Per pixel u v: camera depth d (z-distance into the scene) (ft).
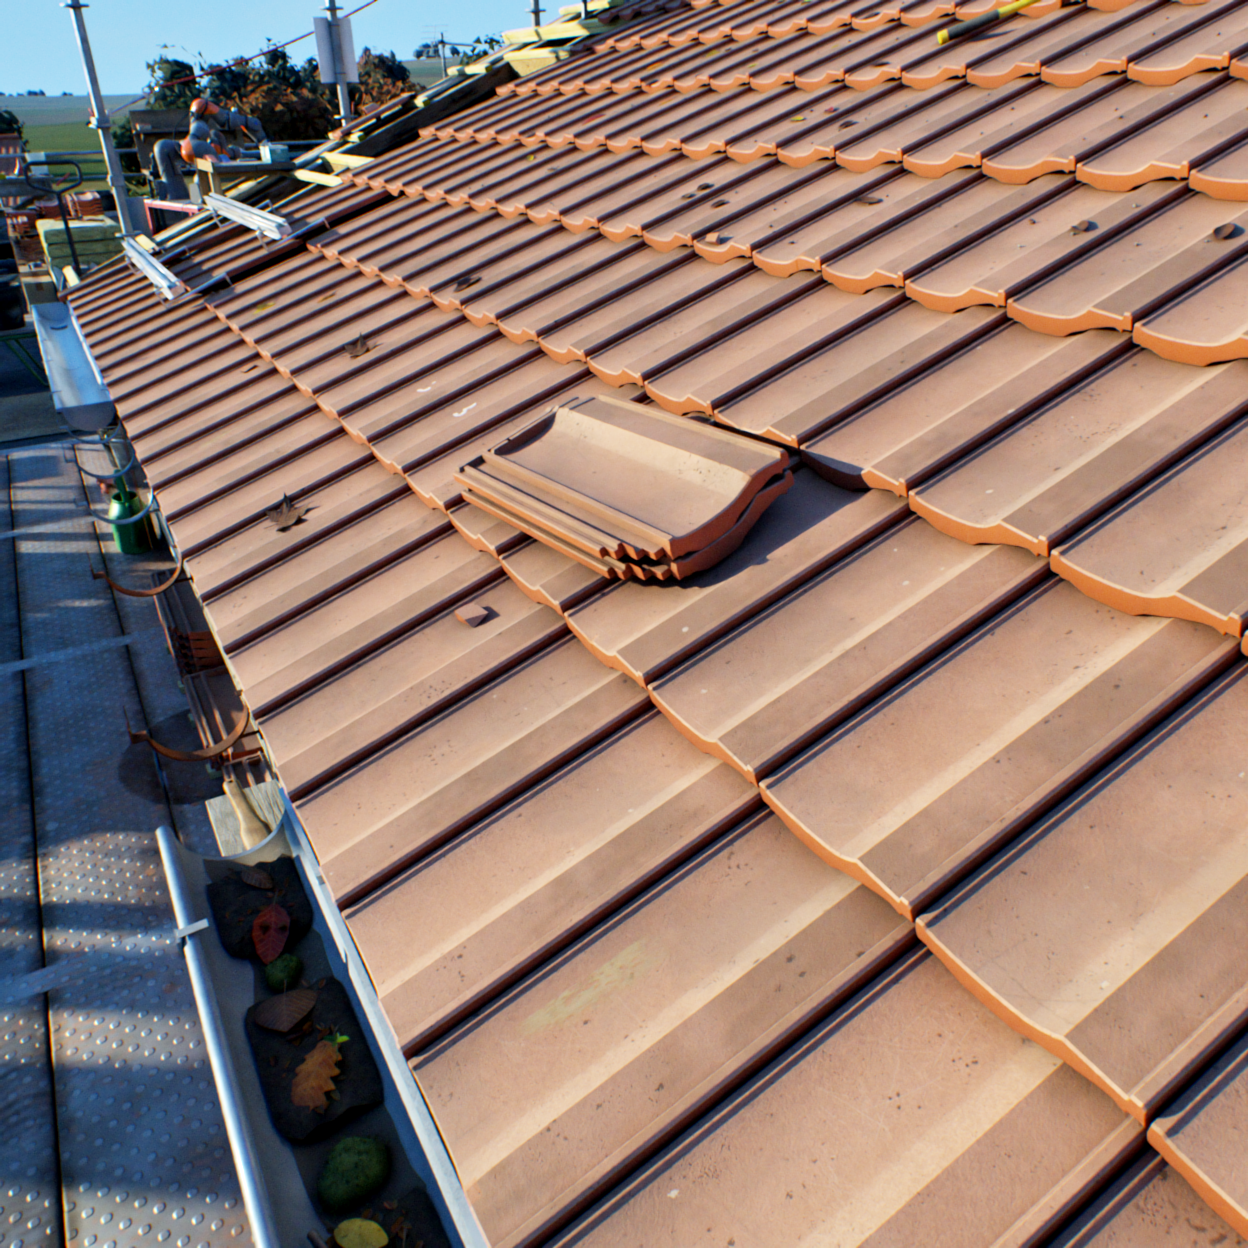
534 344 6.348
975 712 2.959
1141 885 2.383
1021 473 3.655
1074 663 2.986
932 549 3.622
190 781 8.491
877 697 3.097
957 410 4.092
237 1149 2.995
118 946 6.846
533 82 12.618
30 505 14.458
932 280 4.955
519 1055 2.632
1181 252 4.280
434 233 9.322
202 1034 6.183
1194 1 6.706
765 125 7.855
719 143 7.799
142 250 12.015
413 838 3.314
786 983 2.506
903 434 4.104
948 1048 2.318
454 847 3.265
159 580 10.289
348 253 9.680
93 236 25.166
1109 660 2.913
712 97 9.459
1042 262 4.635
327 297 9.009
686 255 6.510
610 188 8.099
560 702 3.715
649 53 11.739
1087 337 4.157
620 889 2.871
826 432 4.238
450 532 4.967
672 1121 2.308
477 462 4.815
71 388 12.204
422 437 5.849
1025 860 2.511
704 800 3.061
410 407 6.119
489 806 3.329
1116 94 6.009
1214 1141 1.926
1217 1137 1.930
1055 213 5.160
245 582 5.206
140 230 38.809
